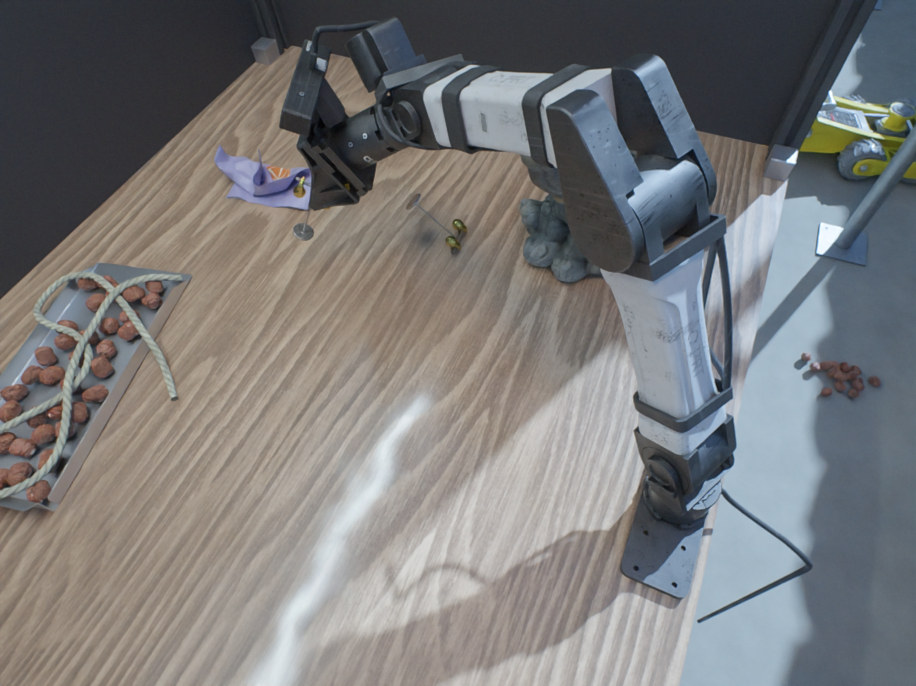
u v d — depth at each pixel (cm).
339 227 92.3
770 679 117.5
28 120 83.8
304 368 77.9
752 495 138.4
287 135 106.5
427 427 71.8
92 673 58.9
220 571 63.8
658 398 50.7
